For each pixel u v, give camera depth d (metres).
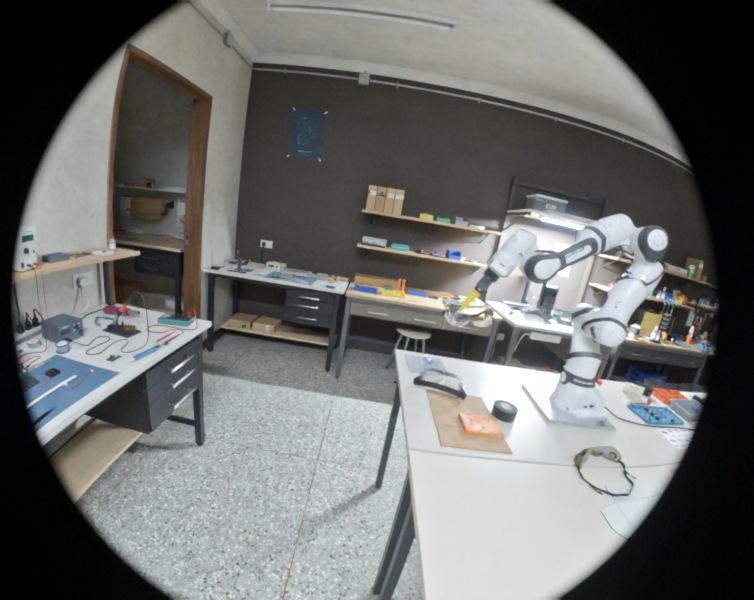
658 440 0.936
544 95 2.448
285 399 2.208
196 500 1.302
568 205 2.774
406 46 2.143
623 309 0.940
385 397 2.443
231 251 2.954
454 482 0.701
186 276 2.424
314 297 2.516
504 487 0.700
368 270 3.023
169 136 2.761
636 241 0.924
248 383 2.324
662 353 2.441
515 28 1.643
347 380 2.606
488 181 2.760
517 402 1.114
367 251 2.972
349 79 2.584
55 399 0.738
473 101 2.586
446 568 0.492
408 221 2.886
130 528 1.072
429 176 2.775
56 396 0.751
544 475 0.750
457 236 2.902
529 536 0.567
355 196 2.849
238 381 2.326
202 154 2.174
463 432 0.891
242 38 2.211
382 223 2.901
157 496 1.267
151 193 2.910
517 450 0.842
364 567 1.146
